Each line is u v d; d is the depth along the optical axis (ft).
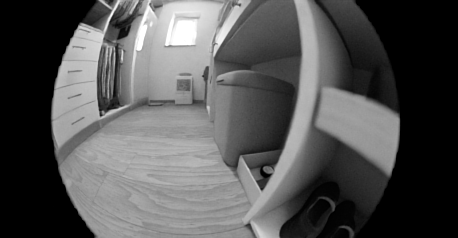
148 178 0.948
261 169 1.320
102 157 0.793
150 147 1.579
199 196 0.920
